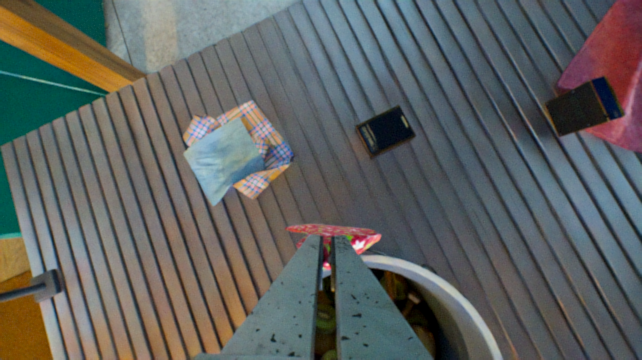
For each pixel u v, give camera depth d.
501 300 0.517
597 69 0.542
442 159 0.558
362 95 0.594
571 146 0.534
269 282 0.568
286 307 0.089
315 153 0.601
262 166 0.584
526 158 0.541
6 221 1.112
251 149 0.594
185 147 0.628
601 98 0.442
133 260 0.606
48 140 0.666
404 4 0.606
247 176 0.582
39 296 0.608
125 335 0.588
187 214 0.605
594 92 0.445
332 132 0.590
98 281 0.609
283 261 0.582
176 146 0.627
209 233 0.594
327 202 0.574
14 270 1.554
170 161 0.624
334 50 0.612
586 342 0.494
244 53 0.635
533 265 0.518
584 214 0.518
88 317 0.604
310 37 0.622
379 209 0.572
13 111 1.198
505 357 0.505
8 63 1.217
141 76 1.545
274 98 0.614
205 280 0.583
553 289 0.509
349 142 0.596
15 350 1.490
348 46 0.609
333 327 0.465
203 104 0.637
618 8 0.551
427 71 0.583
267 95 0.617
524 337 0.505
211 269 0.587
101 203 0.631
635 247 0.503
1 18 0.920
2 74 1.194
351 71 0.614
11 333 1.504
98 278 0.610
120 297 0.599
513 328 0.509
